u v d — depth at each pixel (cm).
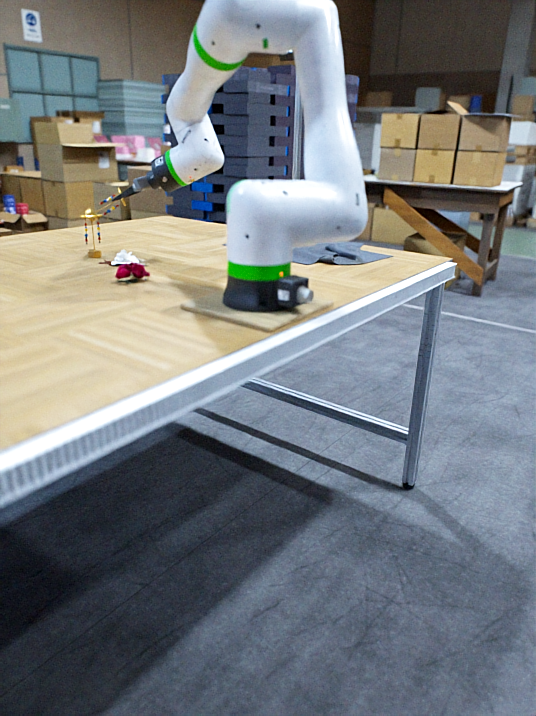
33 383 83.0
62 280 139.1
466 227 642.5
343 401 273.2
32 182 507.5
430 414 262.9
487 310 425.3
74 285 135.1
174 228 217.5
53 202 497.5
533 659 140.1
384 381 296.9
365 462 222.7
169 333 105.0
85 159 491.1
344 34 1263.5
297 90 188.6
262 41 114.7
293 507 194.6
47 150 481.4
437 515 192.7
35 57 728.3
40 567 164.9
